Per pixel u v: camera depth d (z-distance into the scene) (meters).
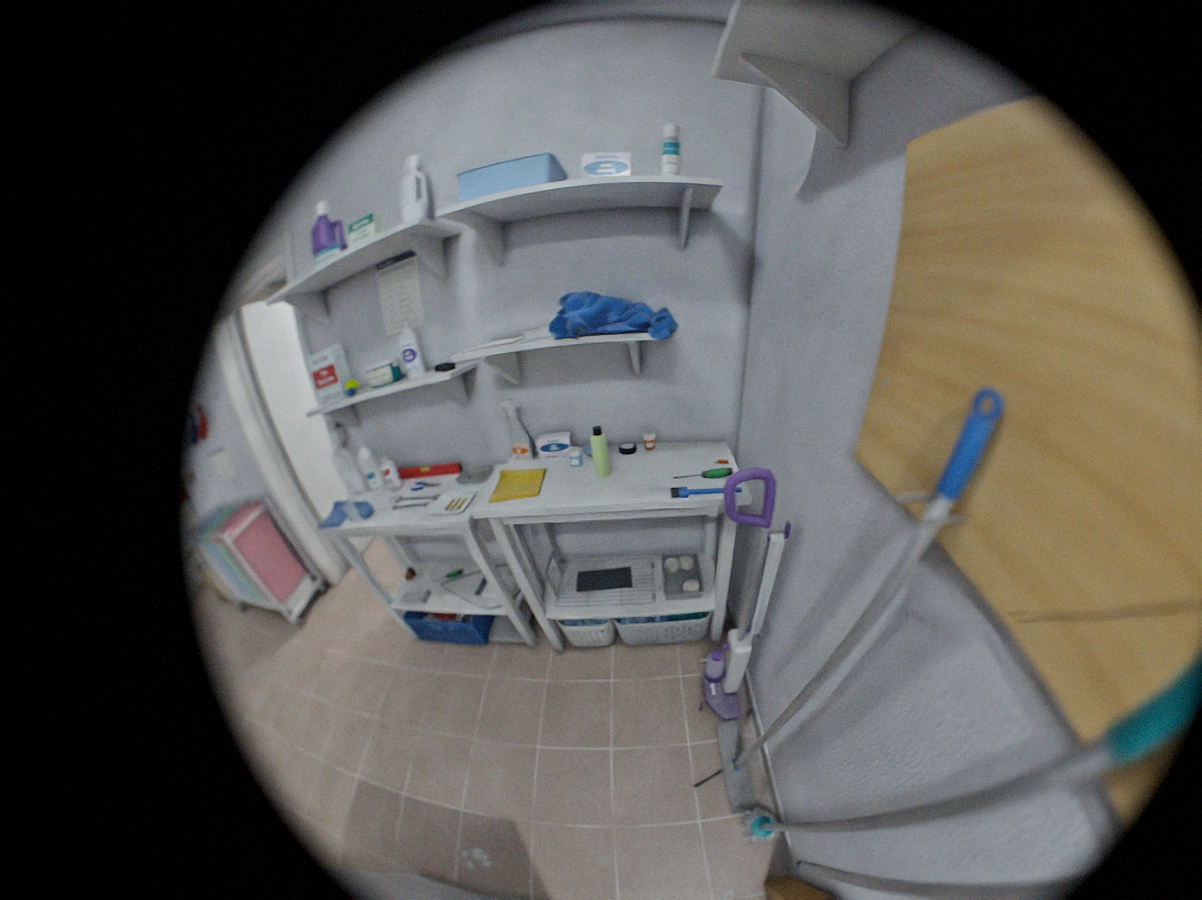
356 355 0.747
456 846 0.562
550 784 0.879
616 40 0.320
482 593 1.269
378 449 0.999
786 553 0.841
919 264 0.269
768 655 1.011
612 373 1.067
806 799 0.647
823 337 0.557
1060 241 0.107
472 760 0.872
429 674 1.132
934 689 0.313
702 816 0.850
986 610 0.253
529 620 1.493
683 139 0.610
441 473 1.099
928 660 0.332
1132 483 0.102
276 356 0.744
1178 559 0.066
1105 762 0.059
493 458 1.166
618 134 0.568
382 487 0.974
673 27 0.307
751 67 0.220
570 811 0.807
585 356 1.012
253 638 0.763
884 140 0.243
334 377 0.673
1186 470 0.060
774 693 0.947
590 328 0.714
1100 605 0.124
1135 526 0.100
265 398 0.728
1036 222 0.118
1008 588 0.216
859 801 0.424
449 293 0.757
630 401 1.142
